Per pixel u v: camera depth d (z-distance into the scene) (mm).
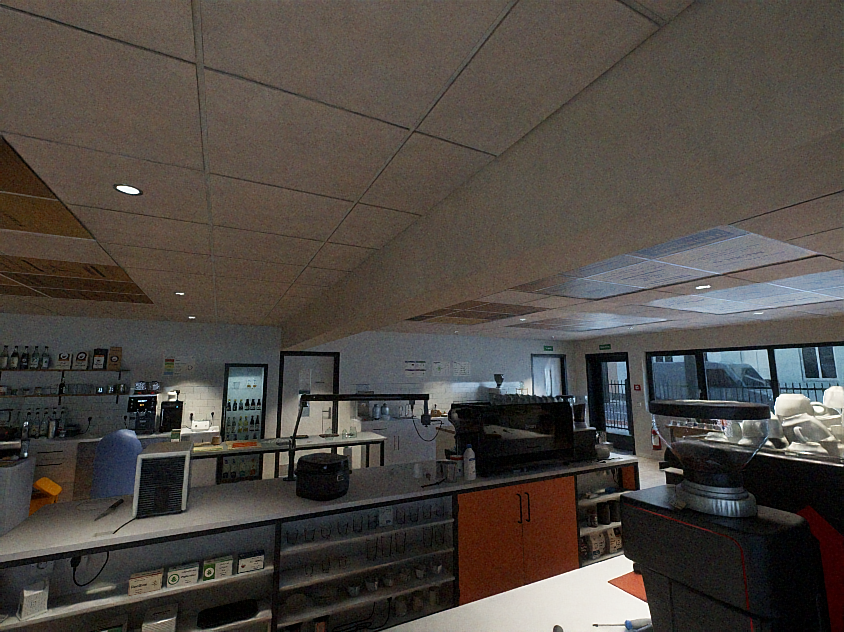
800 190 870
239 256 2721
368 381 7320
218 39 959
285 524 2471
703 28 853
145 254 2669
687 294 4072
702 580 753
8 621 1764
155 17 899
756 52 762
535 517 3099
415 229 2115
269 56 1010
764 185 847
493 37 955
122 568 2091
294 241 2416
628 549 890
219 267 2999
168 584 2037
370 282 2723
